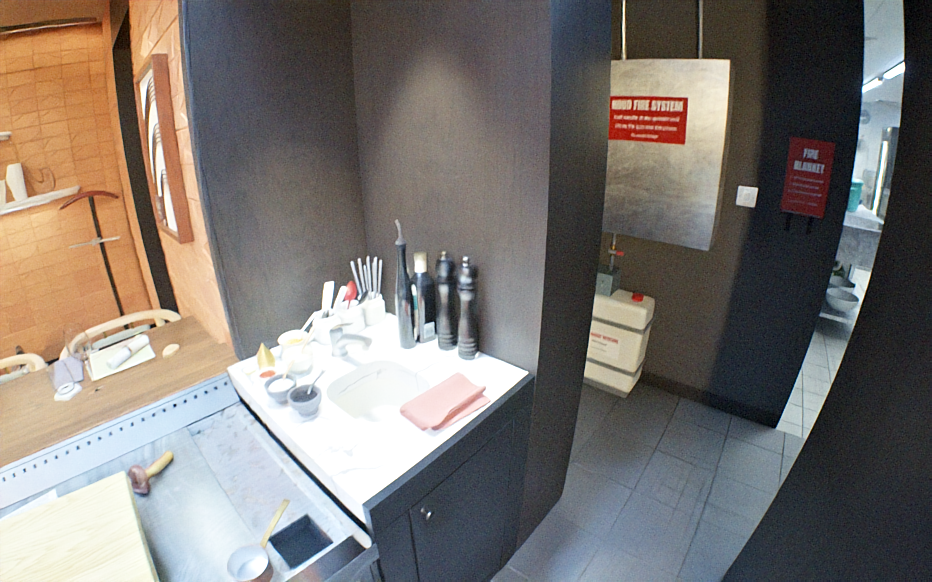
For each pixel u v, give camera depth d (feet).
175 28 2.820
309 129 3.551
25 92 6.067
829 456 2.023
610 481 5.143
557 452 4.276
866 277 11.508
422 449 2.522
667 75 4.797
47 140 6.737
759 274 5.320
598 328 6.812
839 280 8.979
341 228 4.088
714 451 5.385
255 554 1.965
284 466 2.752
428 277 3.634
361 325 4.038
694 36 4.942
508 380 3.212
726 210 5.434
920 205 1.421
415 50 3.132
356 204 4.158
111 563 1.481
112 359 3.549
